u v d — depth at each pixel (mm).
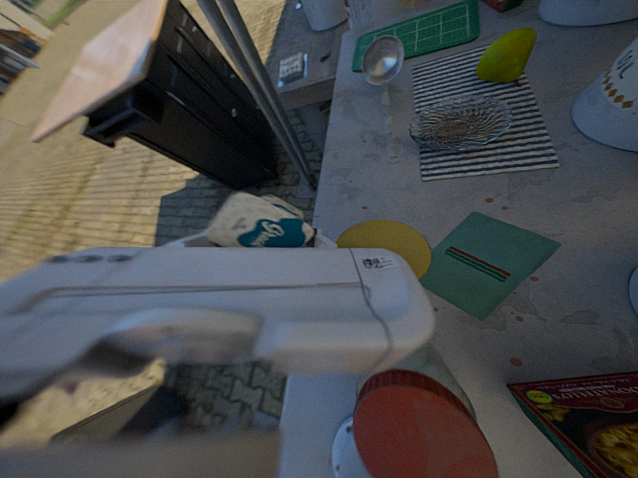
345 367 70
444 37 381
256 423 981
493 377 208
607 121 225
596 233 218
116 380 1390
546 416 158
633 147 225
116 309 71
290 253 107
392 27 442
